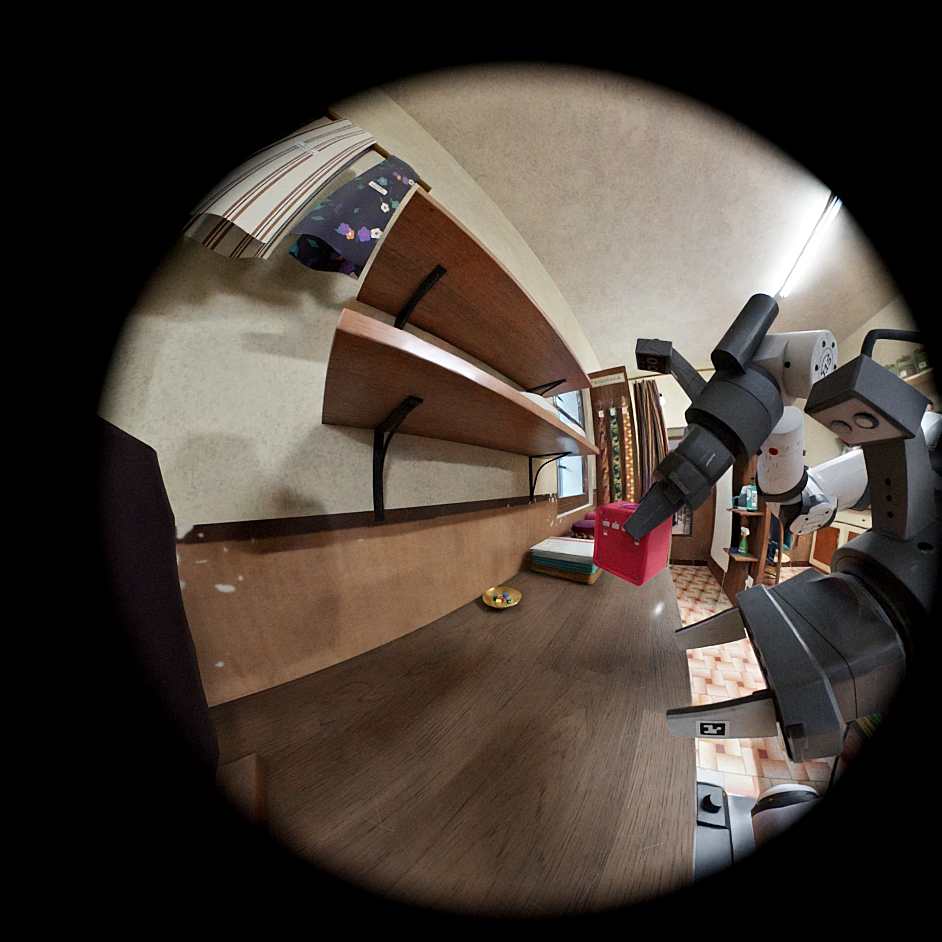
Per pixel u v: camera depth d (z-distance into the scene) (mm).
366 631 236
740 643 648
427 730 121
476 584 467
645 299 1101
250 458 121
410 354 118
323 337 176
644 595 405
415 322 300
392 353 111
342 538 231
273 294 89
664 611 324
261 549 129
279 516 155
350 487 246
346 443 238
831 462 100
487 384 188
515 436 399
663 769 58
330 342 188
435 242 142
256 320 86
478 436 386
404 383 157
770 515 747
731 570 1184
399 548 313
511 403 232
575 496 1193
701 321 1120
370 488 274
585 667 228
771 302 54
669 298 1007
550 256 850
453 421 286
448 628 332
